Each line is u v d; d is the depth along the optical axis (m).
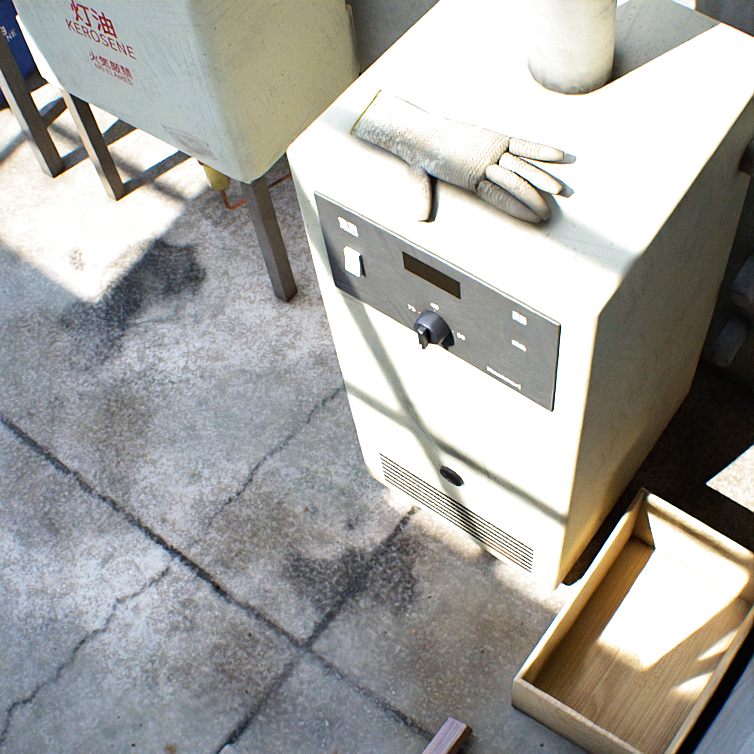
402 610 1.925
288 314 2.255
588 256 1.113
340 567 1.975
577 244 1.121
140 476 2.102
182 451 2.121
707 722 1.695
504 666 1.856
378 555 1.980
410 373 1.503
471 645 1.881
